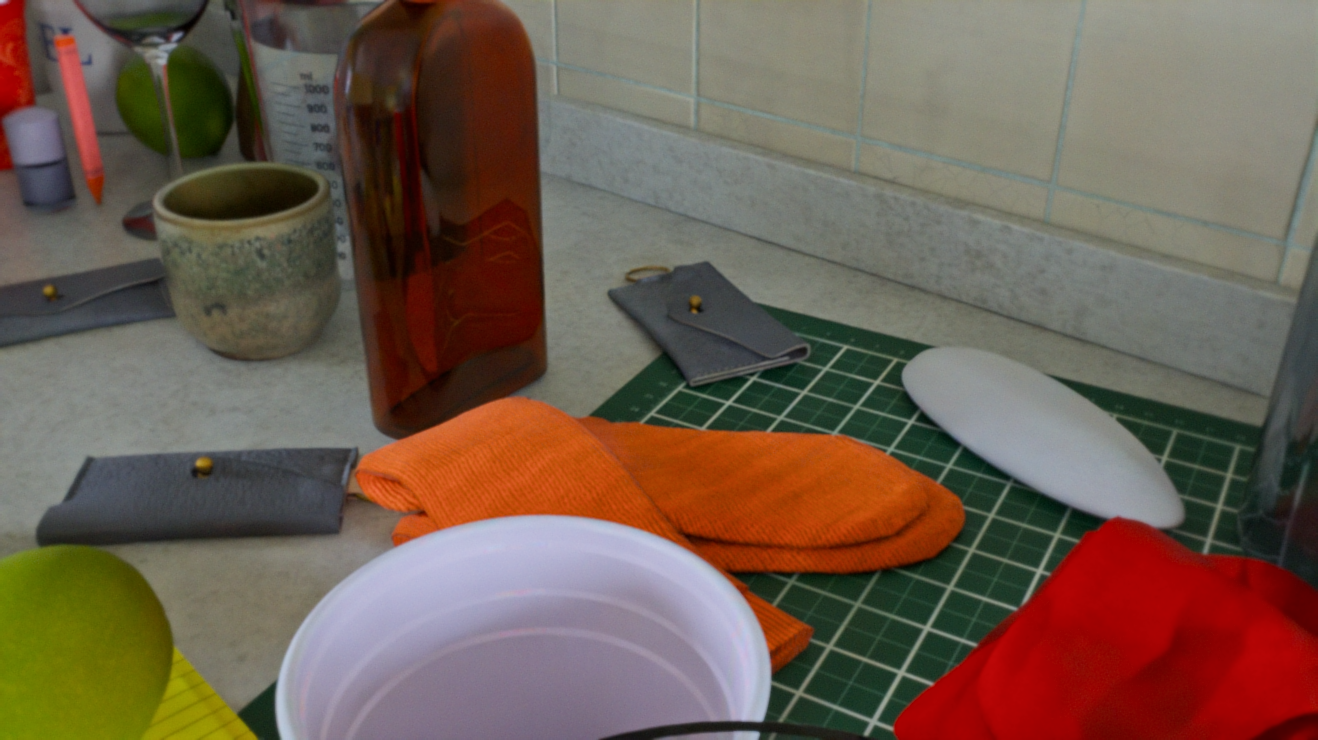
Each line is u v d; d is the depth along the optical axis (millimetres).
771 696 412
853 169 700
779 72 706
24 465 531
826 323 641
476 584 297
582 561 297
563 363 610
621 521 451
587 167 804
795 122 713
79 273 673
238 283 576
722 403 572
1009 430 526
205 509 488
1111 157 605
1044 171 629
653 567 290
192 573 470
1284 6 533
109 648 314
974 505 505
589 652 305
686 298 643
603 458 464
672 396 577
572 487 454
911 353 614
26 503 508
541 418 477
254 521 485
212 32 1012
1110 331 621
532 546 297
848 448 510
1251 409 576
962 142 651
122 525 481
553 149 818
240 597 458
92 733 310
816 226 709
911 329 643
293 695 246
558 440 467
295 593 460
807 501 478
